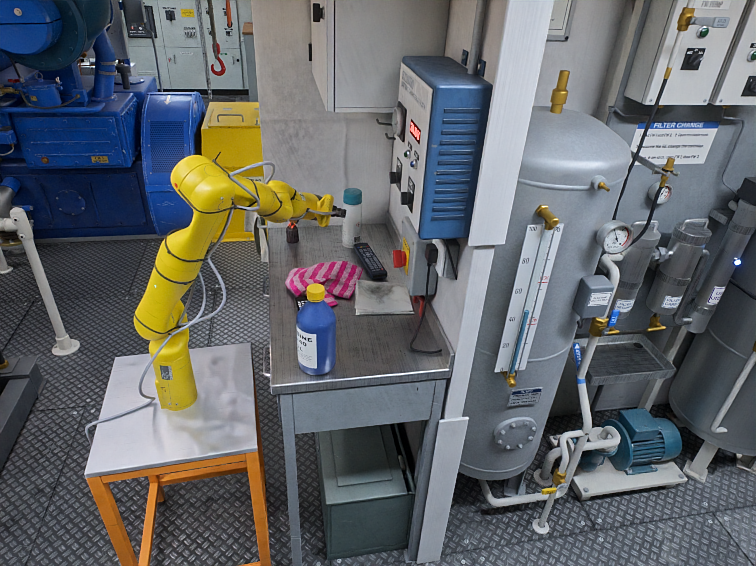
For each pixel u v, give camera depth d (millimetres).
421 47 1212
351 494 1626
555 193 1198
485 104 973
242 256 3432
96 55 3099
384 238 1875
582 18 1438
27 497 1915
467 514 1946
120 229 3543
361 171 1855
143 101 3450
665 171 1265
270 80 1635
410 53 1214
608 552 1848
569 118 1264
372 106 1265
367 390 1301
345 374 1275
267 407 2339
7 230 2207
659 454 2015
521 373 1499
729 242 1646
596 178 1177
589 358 1691
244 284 3157
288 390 1247
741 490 2094
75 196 3338
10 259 3261
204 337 2724
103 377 2445
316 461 2110
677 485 2099
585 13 1432
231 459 1312
